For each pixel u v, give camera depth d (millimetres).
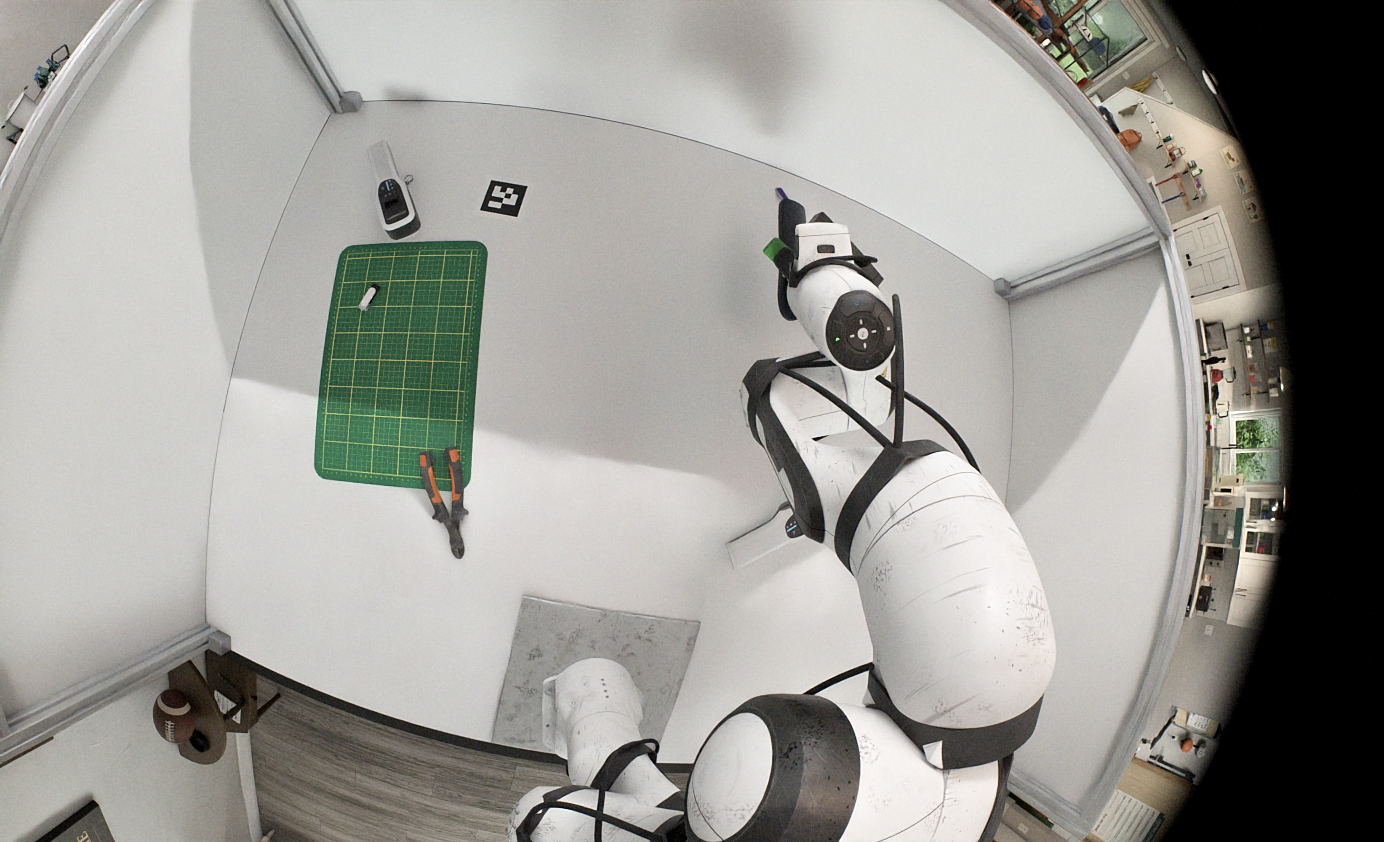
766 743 130
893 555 168
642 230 706
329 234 707
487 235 705
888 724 126
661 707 635
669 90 604
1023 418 645
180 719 832
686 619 658
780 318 695
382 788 1456
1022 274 617
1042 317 586
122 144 302
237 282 644
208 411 639
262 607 656
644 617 649
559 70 610
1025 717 77
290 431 680
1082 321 457
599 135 721
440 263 699
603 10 458
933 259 709
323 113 707
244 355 691
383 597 660
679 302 696
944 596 126
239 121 497
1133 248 269
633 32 491
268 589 659
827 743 116
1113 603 285
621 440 680
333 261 703
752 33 426
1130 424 322
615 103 672
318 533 668
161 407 517
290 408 683
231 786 1245
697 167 717
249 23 398
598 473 676
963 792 83
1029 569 107
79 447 356
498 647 655
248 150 549
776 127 608
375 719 644
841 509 229
